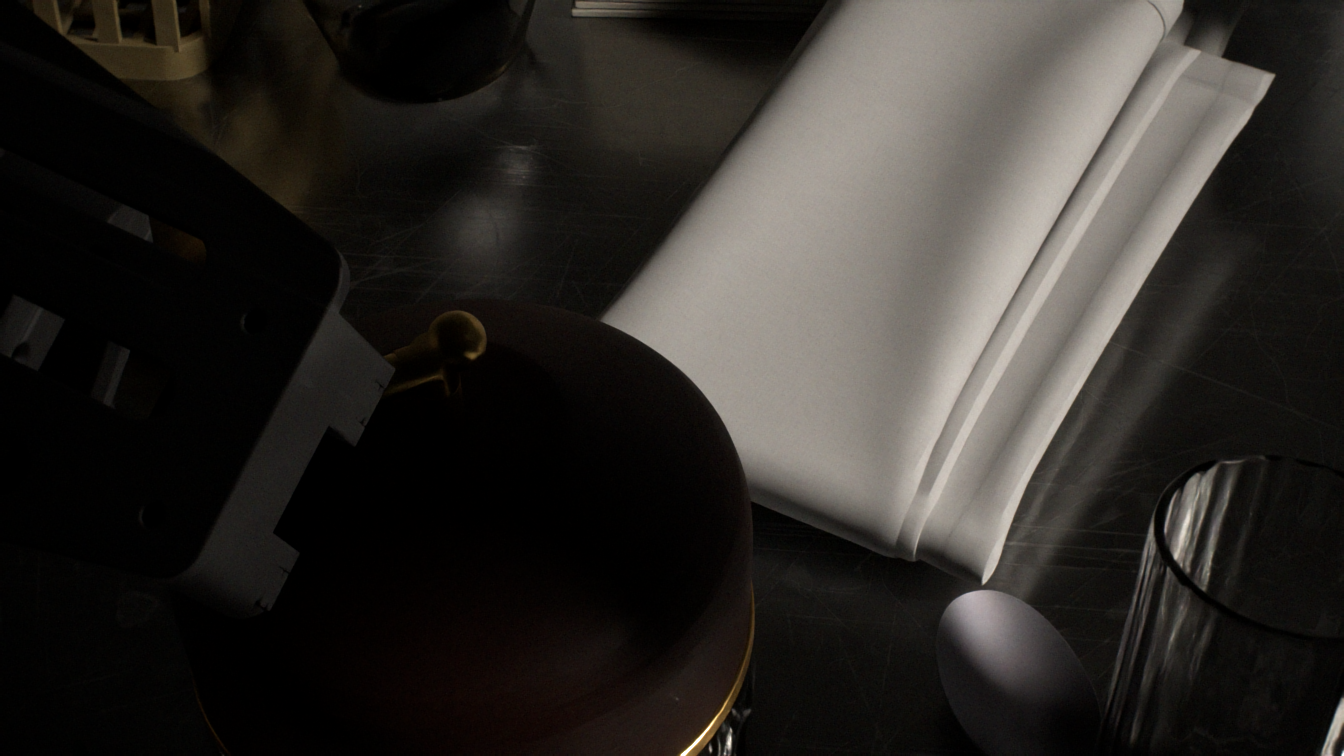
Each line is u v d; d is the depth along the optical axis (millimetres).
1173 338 922
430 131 1005
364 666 603
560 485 616
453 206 979
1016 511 878
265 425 362
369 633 604
